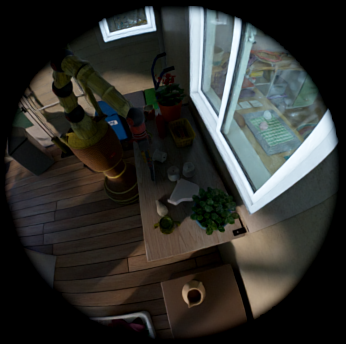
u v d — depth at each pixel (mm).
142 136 672
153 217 819
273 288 536
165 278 1357
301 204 353
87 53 1486
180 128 1135
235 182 752
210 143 970
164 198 869
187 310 828
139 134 664
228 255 1151
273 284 537
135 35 1461
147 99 1862
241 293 972
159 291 1301
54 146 2436
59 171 2137
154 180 845
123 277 1384
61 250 1548
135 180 1693
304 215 349
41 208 1843
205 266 1310
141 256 1477
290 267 427
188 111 1244
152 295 1287
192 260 1420
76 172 2094
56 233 1655
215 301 840
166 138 1109
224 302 831
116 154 1228
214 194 597
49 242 1601
